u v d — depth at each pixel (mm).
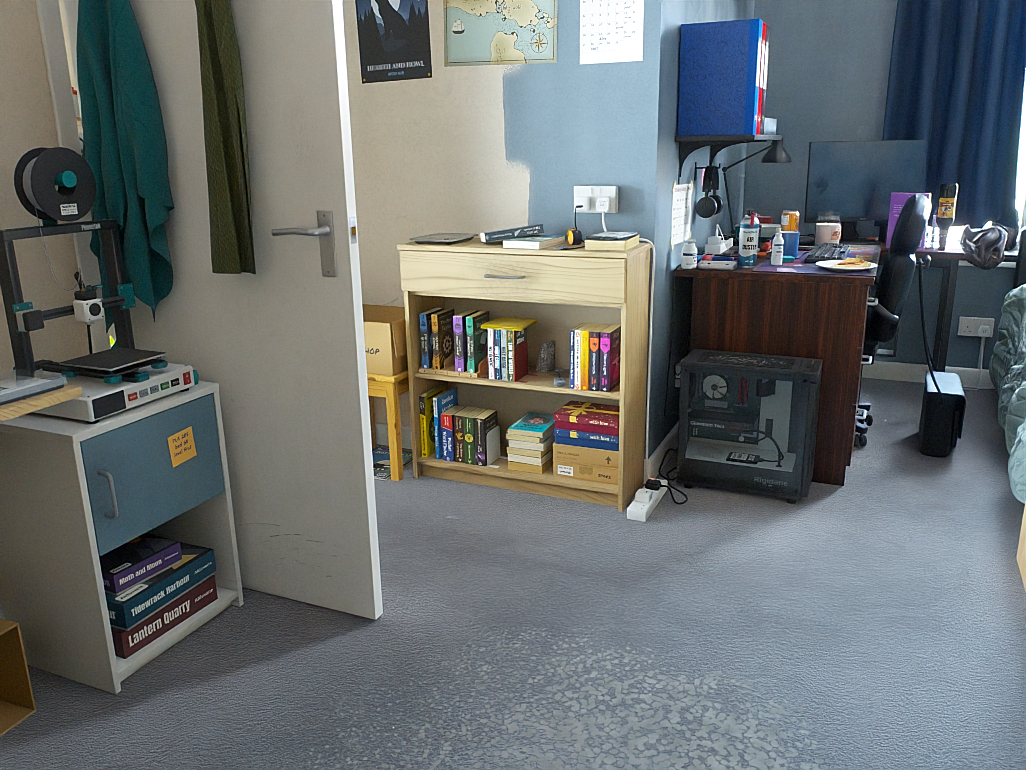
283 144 1898
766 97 4162
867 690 1861
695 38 2795
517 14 2777
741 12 3793
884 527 2639
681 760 1659
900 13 3741
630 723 1767
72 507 1782
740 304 2942
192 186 2037
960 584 2295
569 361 3001
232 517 2186
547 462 2955
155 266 2108
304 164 1889
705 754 1674
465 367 2943
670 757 1668
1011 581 2305
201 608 2148
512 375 2863
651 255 2801
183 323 2165
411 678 1931
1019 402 2814
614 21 2656
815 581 2323
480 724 1773
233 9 1861
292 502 2169
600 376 2723
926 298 4099
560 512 2787
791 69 4084
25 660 1804
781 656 1989
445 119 2980
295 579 2237
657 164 2727
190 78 1957
